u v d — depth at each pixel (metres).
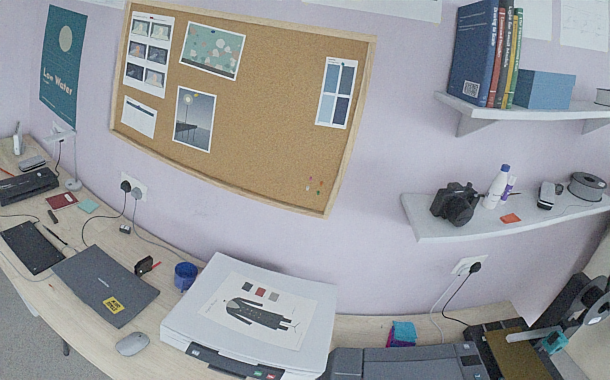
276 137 0.669
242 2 0.775
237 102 0.726
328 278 0.521
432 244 0.421
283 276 0.506
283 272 0.581
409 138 0.542
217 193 0.717
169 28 0.846
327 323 0.290
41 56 1.181
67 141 1.027
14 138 0.915
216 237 0.691
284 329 0.287
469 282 0.272
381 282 0.444
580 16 0.306
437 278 0.354
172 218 0.763
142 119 0.845
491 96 0.334
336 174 0.589
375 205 0.537
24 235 0.473
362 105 0.592
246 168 0.685
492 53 0.348
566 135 0.268
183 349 0.238
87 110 0.982
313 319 0.314
